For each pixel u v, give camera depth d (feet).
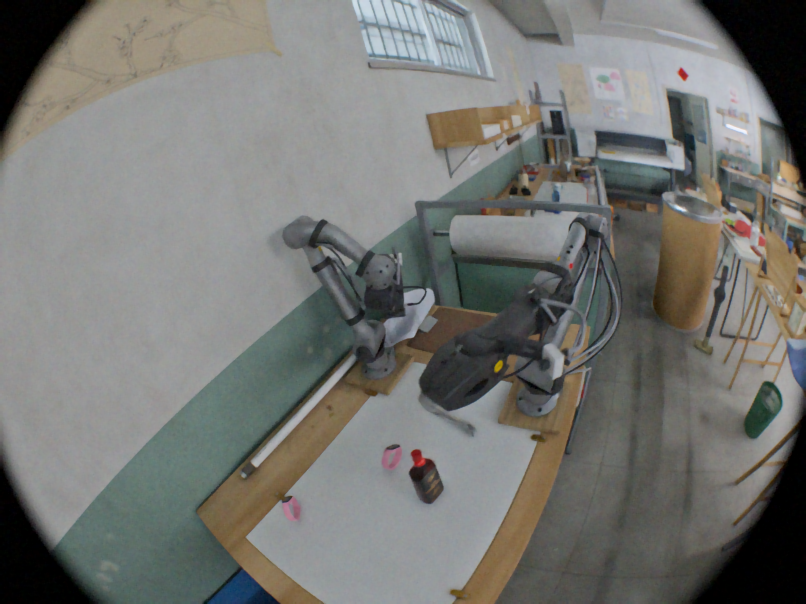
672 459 3.201
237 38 1.829
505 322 1.640
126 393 1.613
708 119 7.985
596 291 4.381
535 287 1.803
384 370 3.089
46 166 0.823
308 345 3.160
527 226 3.533
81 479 1.083
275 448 2.601
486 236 3.826
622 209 12.172
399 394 2.911
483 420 2.428
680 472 2.897
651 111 10.528
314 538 1.779
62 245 1.102
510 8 7.999
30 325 0.881
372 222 3.768
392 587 1.375
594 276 1.932
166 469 1.836
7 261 0.656
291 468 2.384
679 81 7.974
